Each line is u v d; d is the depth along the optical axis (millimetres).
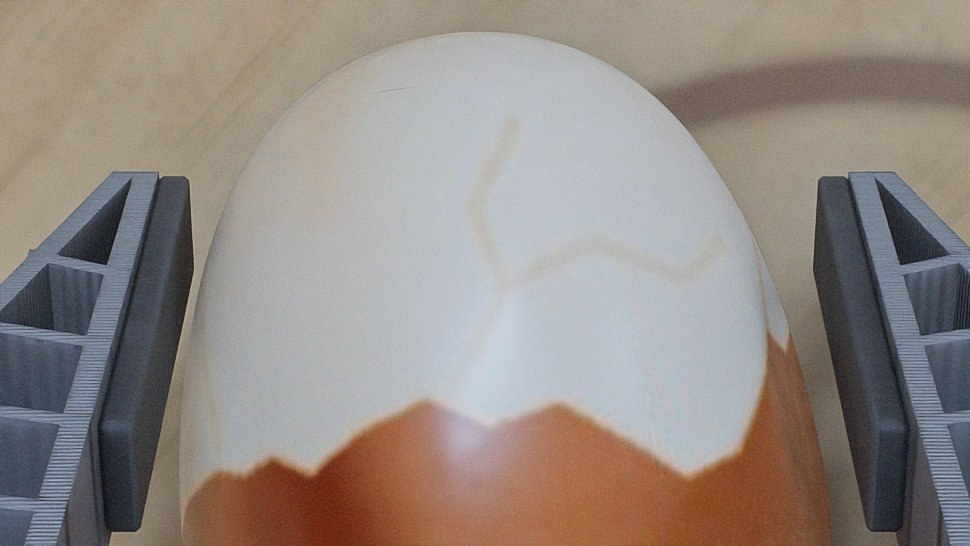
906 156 198
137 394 160
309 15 209
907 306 167
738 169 201
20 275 171
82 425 154
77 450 151
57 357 163
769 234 201
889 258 173
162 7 212
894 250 174
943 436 153
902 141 198
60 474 149
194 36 212
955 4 196
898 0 197
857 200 181
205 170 212
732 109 200
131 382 161
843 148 199
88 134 214
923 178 197
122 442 157
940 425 154
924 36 197
